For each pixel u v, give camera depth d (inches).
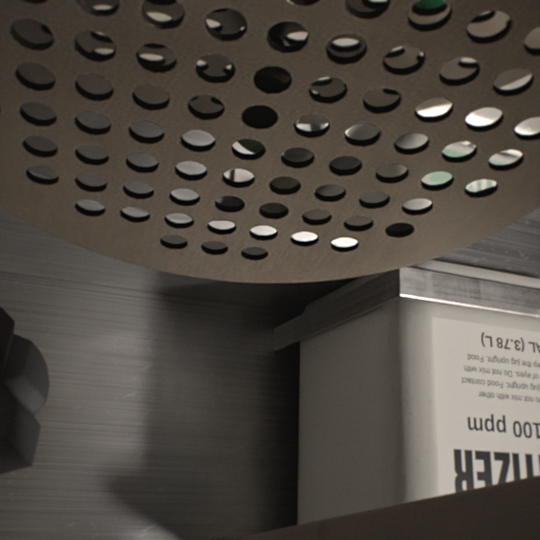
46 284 16.98
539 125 5.90
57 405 16.35
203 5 4.13
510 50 4.38
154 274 16.47
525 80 5.29
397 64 5.14
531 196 5.74
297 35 4.86
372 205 5.97
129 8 4.17
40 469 15.86
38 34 4.93
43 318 16.75
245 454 17.79
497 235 16.71
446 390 13.52
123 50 4.46
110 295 17.52
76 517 15.88
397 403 13.56
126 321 17.50
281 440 18.26
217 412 17.79
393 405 13.60
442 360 13.67
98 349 17.06
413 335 13.79
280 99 4.82
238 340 18.52
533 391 14.34
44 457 15.95
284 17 4.20
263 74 5.28
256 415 18.17
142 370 17.34
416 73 4.57
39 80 5.47
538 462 13.92
